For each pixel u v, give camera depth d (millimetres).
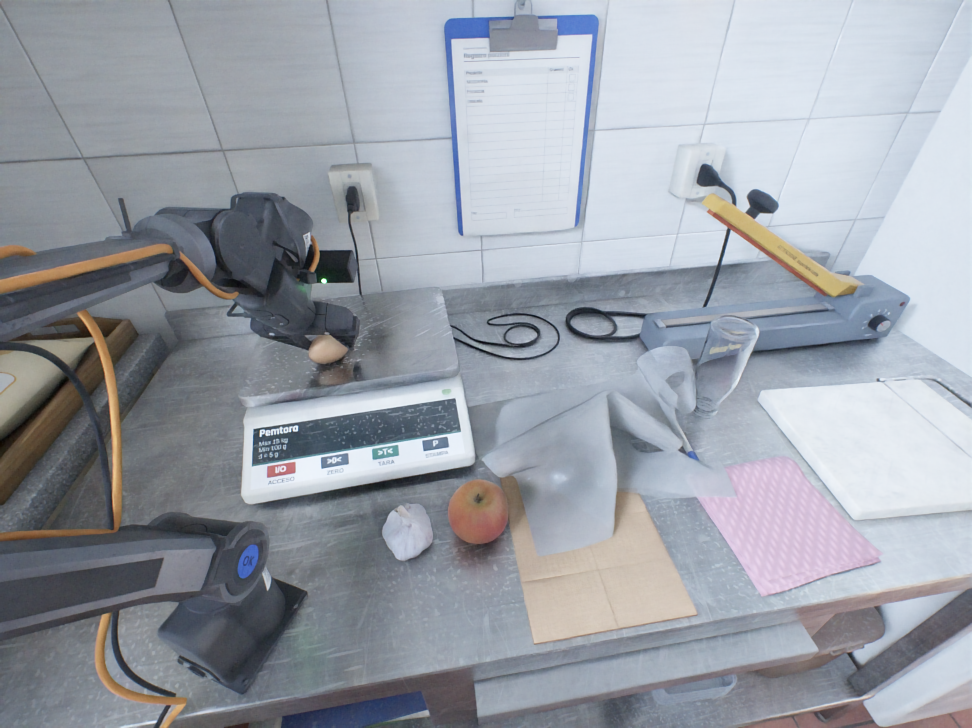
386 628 445
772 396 669
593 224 862
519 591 471
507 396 710
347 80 664
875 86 785
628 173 813
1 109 624
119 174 693
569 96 709
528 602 458
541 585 472
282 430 575
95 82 622
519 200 797
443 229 824
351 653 428
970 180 724
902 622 919
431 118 711
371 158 733
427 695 468
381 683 414
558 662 450
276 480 546
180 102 650
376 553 507
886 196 923
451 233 830
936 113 832
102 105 638
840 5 702
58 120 641
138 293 810
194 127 671
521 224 824
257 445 564
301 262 454
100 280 256
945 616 760
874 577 476
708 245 930
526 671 457
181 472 603
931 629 786
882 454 580
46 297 229
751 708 936
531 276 911
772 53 728
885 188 911
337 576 487
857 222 951
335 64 650
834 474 557
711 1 673
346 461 561
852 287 750
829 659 945
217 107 660
